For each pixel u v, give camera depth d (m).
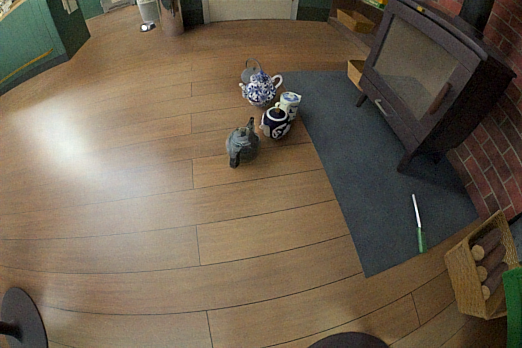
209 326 0.529
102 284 0.565
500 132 0.554
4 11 0.690
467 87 0.420
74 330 0.451
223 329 0.526
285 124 0.844
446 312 0.500
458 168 0.846
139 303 0.548
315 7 1.775
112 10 2.568
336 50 1.502
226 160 0.863
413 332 0.484
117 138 0.923
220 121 0.987
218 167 0.843
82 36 1.674
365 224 0.715
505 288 0.243
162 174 0.818
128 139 0.919
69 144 0.901
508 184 0.531
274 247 0.675
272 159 0.872
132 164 0.841
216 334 0.517
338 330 0.521
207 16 1.708
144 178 0.805
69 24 1.389
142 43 1.549
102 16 2.410
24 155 0.856
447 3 0.603
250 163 0.858
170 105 1.053
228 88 1.136
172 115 1.009
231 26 1.709
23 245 0.582
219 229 0.704
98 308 0.517
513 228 0.530
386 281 0.599
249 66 1.279
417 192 0.791
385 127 1.007
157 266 0.622
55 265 0.570
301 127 0.980
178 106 1.048
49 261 0.573
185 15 1.647
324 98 1.109
